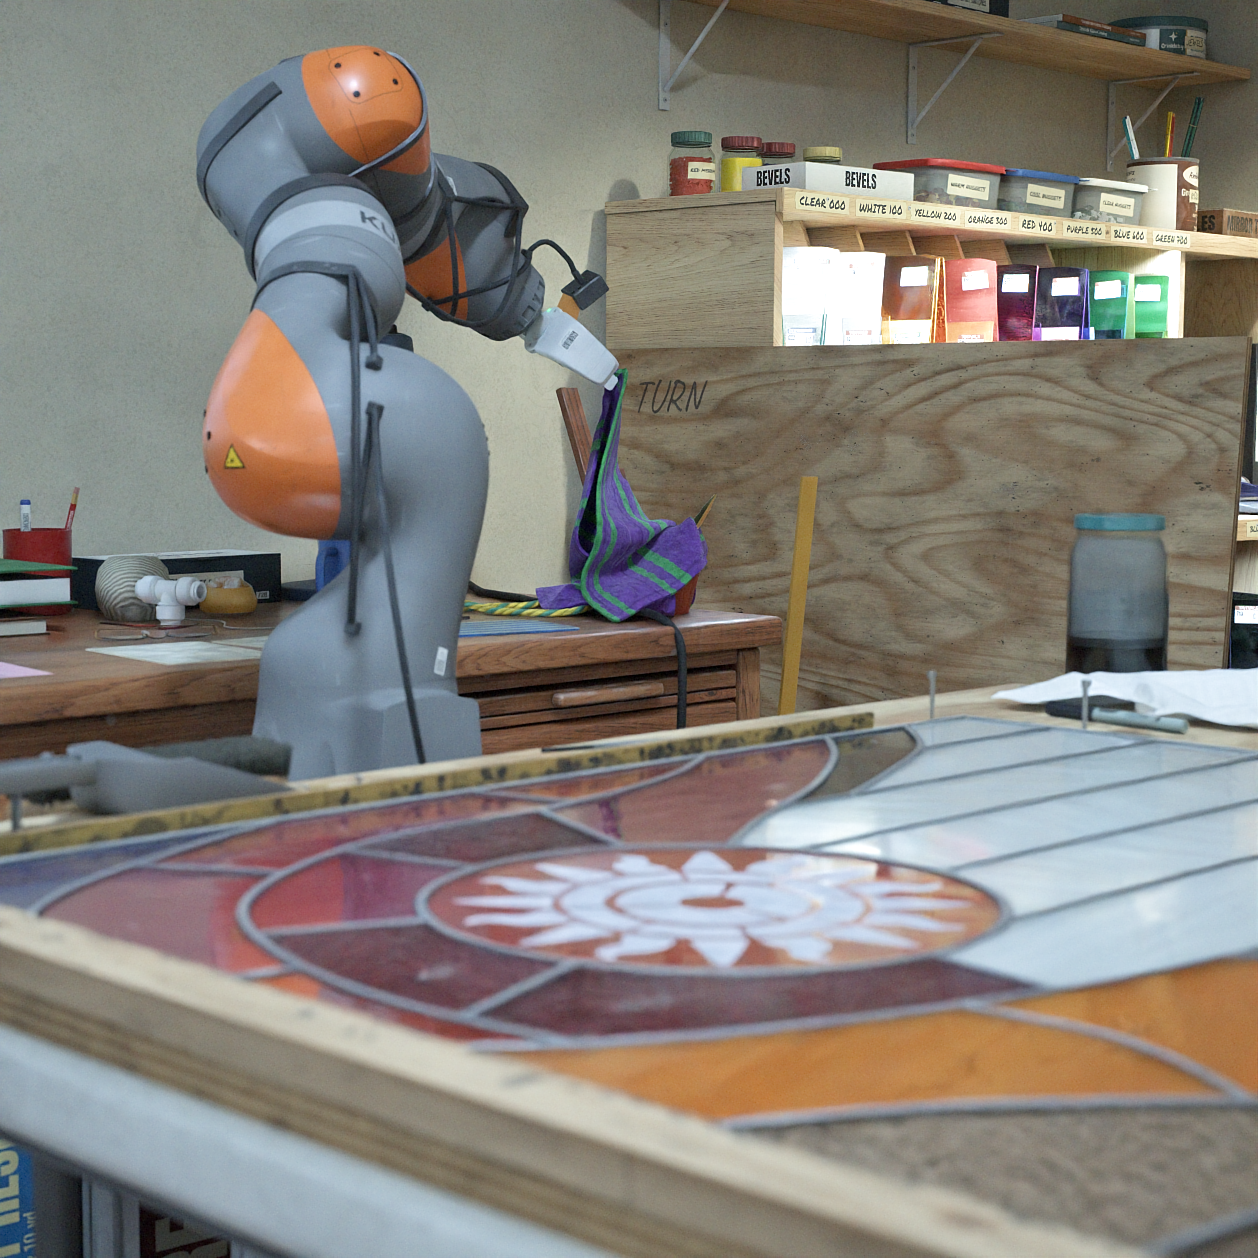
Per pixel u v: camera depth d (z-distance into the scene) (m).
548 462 3.438
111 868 1.212
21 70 2.776
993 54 4.083
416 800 1.426
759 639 2.715
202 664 2.199
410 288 2.291
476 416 1.971
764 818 1.362
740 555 3.256
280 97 2.175
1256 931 1.080
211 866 1.218
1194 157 4.484
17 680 2.063
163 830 1.298
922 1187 0.677
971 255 3.960
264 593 2.888
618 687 2.568
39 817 1.384
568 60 3.409
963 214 3.495
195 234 2.968
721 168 3.474
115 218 2.883
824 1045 0.882
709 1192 0.688
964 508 2.982
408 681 1.752
